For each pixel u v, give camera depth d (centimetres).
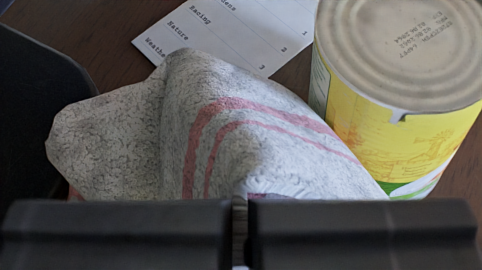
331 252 6.1
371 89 19.7
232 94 19.9
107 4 35.1
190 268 5.9
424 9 21.3
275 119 19.6
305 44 32.6
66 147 23.9
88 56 33.3
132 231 6.1
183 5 34.4
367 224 6.1
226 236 8.5
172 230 6.1
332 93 21.2
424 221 6.1
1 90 31.0
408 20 21.1
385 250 6.1
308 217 6.2
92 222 6.2
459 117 19.8
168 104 21.8
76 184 24.3
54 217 6.2
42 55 31.9
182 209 6.4
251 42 32.9
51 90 30.7
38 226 6.1
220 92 20.0
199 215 6.3
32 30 34.6
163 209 6.4
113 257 6.0
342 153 20.6
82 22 34.6
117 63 33.0
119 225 6.1
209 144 17.7
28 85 31.0
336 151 20.4
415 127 20.0
